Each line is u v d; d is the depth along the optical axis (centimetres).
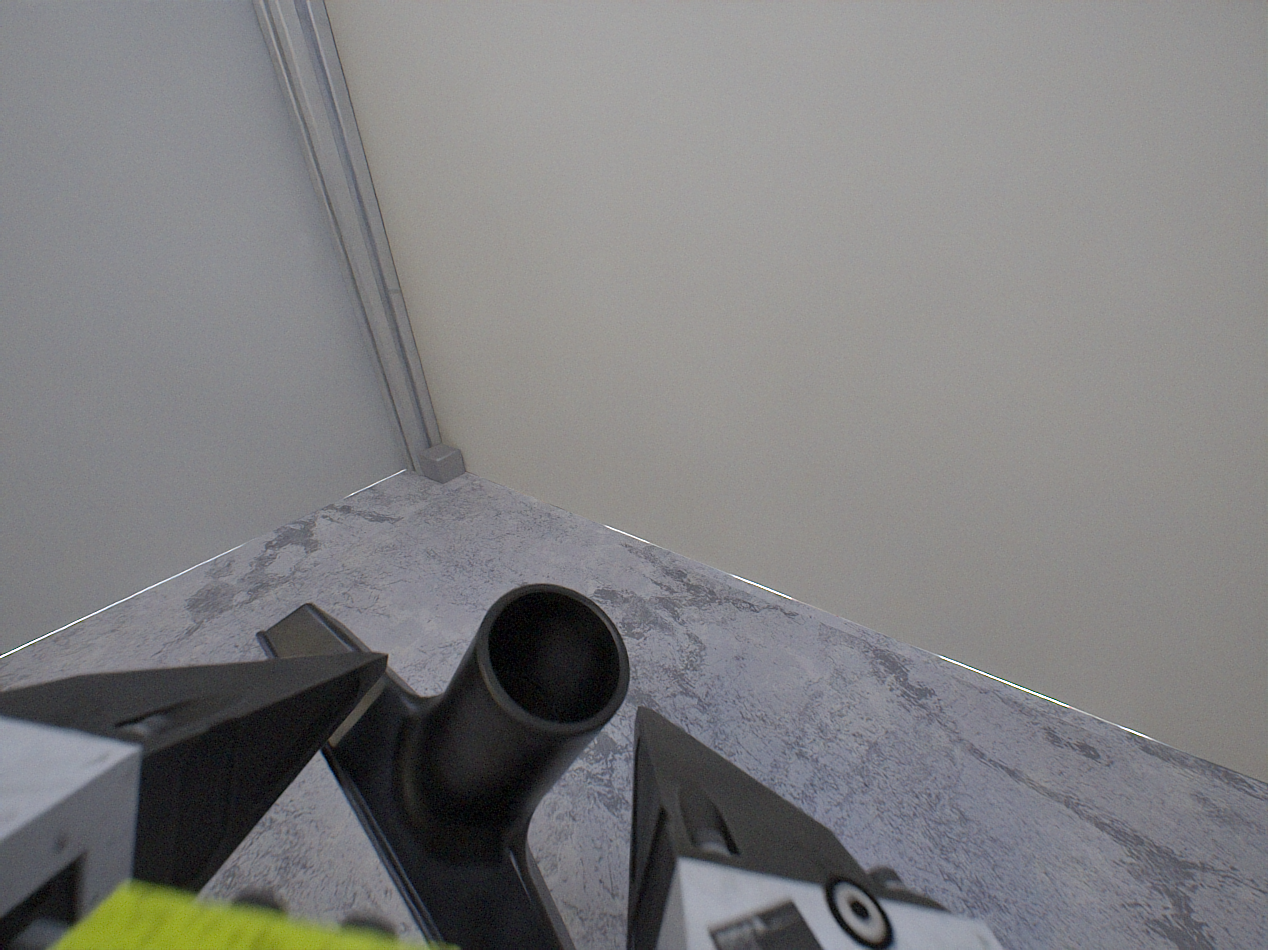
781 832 6.9
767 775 23.9
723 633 32.4
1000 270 20.1
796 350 26.7
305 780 24.1
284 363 42.3
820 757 24.7
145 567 37.4
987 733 25.7
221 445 39.7
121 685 7.2
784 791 23.2
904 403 24.7
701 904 5.0
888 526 28.4
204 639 32.8
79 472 32.8
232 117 35.0
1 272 27.9
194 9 31.9
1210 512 19.8
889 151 20.5
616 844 21.3
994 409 22.6
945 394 23.5
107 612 35.5
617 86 25.8
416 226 40.8
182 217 34.0
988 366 21.9
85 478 33.2
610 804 22.8
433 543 42.6
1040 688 27.5
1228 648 21.6
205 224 35.2
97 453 33.4
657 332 31.5
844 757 24.6
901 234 21.5
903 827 21.7
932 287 21.8
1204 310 17.4
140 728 6.0
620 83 25.6
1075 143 17.3
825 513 30.5
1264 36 14.2
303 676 9.1
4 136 26.8
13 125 27.0
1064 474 22.1
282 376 42.4
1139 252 17.7
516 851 10.7
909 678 28.9
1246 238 16.1
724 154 24.3
